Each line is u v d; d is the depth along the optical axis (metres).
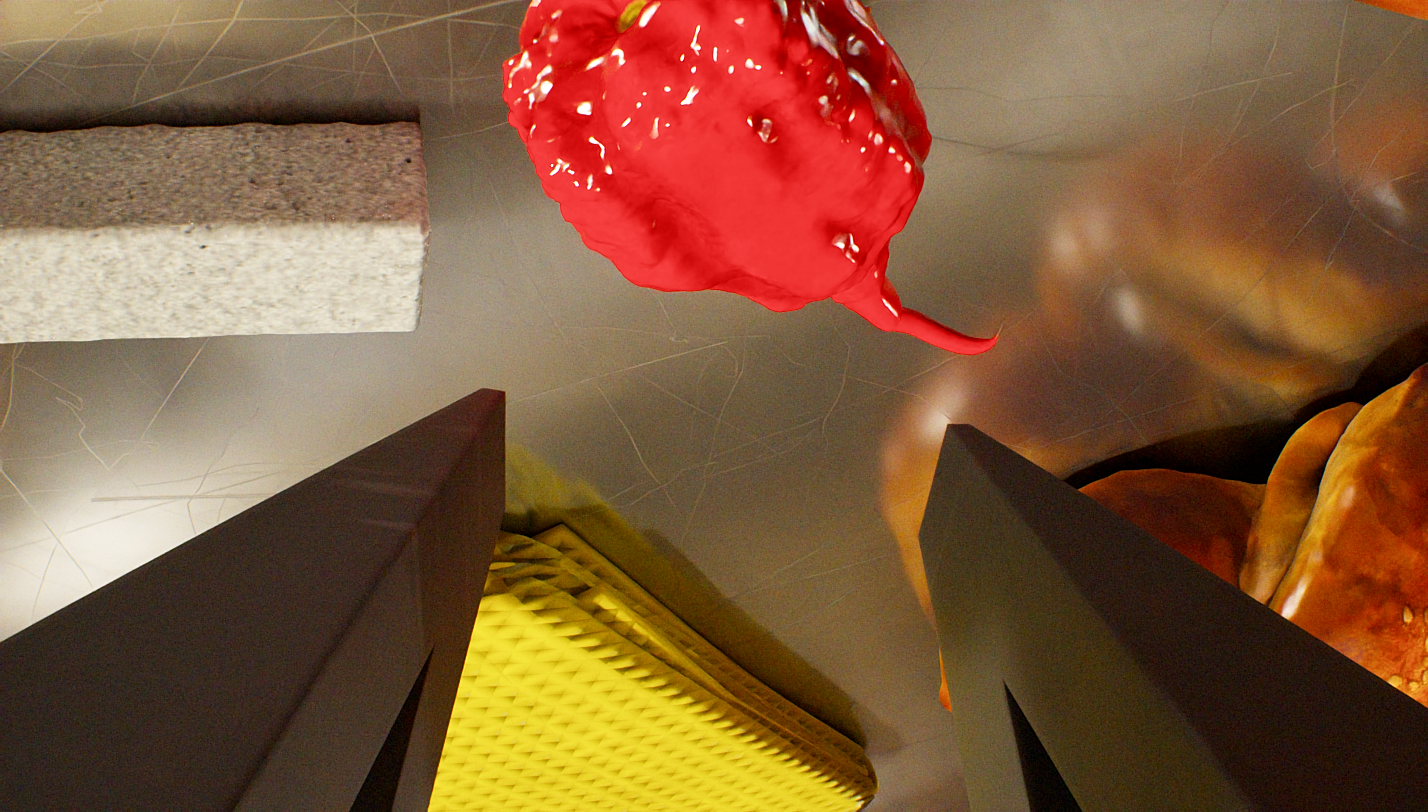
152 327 0.131
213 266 0.127
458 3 0.128
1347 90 0.170
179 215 0.123
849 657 0.285
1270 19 0.156
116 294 0.126
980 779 0.077
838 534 0.237
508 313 0.169
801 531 0.233
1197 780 0.050
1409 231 0.202
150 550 0.192
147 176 0.125
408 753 0.068
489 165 0.147
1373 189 0.190
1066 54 0.154
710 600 0.247
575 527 0.215
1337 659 0.057
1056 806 0.069
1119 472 0.238
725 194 0.116
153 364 0.159
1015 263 0.185
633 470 0.205
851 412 0.206
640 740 0.250
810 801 0.310
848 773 0.315
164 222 0.122
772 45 0.106
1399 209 0.196
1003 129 0.162
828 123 0.114
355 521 0.063
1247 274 0.201
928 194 0.169
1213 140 0.173
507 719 0.229
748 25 0.105
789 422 0.204
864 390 0.202
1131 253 0.189
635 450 0.201
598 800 0.273
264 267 0.129
